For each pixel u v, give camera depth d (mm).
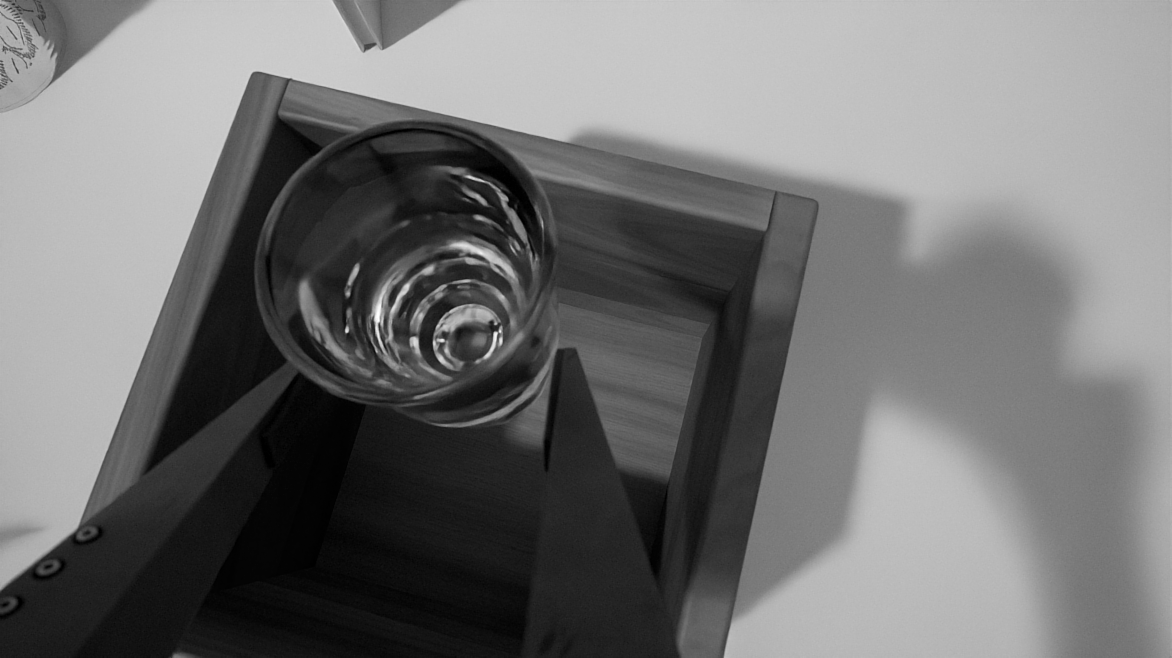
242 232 266
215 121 490
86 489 443
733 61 486
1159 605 412
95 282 469
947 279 452
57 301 468
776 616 417
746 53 487
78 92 497
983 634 411
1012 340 444
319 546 415
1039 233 456
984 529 423
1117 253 452
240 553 324
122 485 243
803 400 440
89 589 103
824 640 413
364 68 494
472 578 411
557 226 307
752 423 241
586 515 116
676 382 430
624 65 488
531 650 93
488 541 415
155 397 249
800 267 251
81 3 511
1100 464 428
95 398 454
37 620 99
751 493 236
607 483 123
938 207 462
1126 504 423
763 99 480
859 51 485
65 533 438
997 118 473
